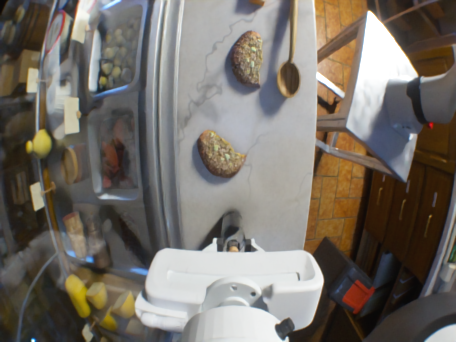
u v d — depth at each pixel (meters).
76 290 0.354
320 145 1.062
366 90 0.395
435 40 0.538
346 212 1.364
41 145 0.238
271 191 0.313
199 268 0.170
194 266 0.172
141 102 0.322
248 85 0.262
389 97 0.386
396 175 0.503
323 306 1.639
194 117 0.271
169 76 0.248
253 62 0.245
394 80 0.363
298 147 0.298
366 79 0.386
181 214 0.308
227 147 0.275
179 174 0.292
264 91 0.271
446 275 0.457
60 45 0.192
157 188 0.275
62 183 0.334
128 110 0.284
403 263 0.809
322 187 1.285
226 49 0.248
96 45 0.217
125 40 0.241
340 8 0.931
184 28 0.230
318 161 1.232
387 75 0.383
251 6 0.229
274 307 0.138
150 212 0.384
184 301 0.131
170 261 0.173
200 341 0.079
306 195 0.321
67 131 0.220
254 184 0.308
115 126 0.274
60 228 0.354
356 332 1.162
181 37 0.234
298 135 0.293
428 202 0.621
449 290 0.551
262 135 0.288
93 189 0.284
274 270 0.174
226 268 0.174
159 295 0.130
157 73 0.239
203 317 0.095
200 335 0.083
